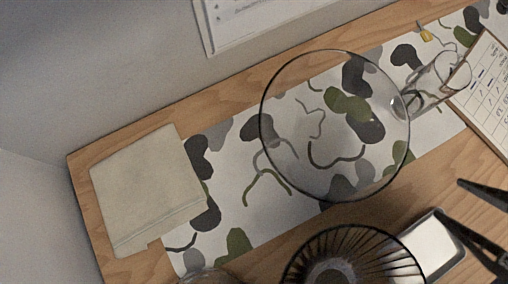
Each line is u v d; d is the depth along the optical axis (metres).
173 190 0.503
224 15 0.400
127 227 0.490
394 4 0.606
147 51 0.397
